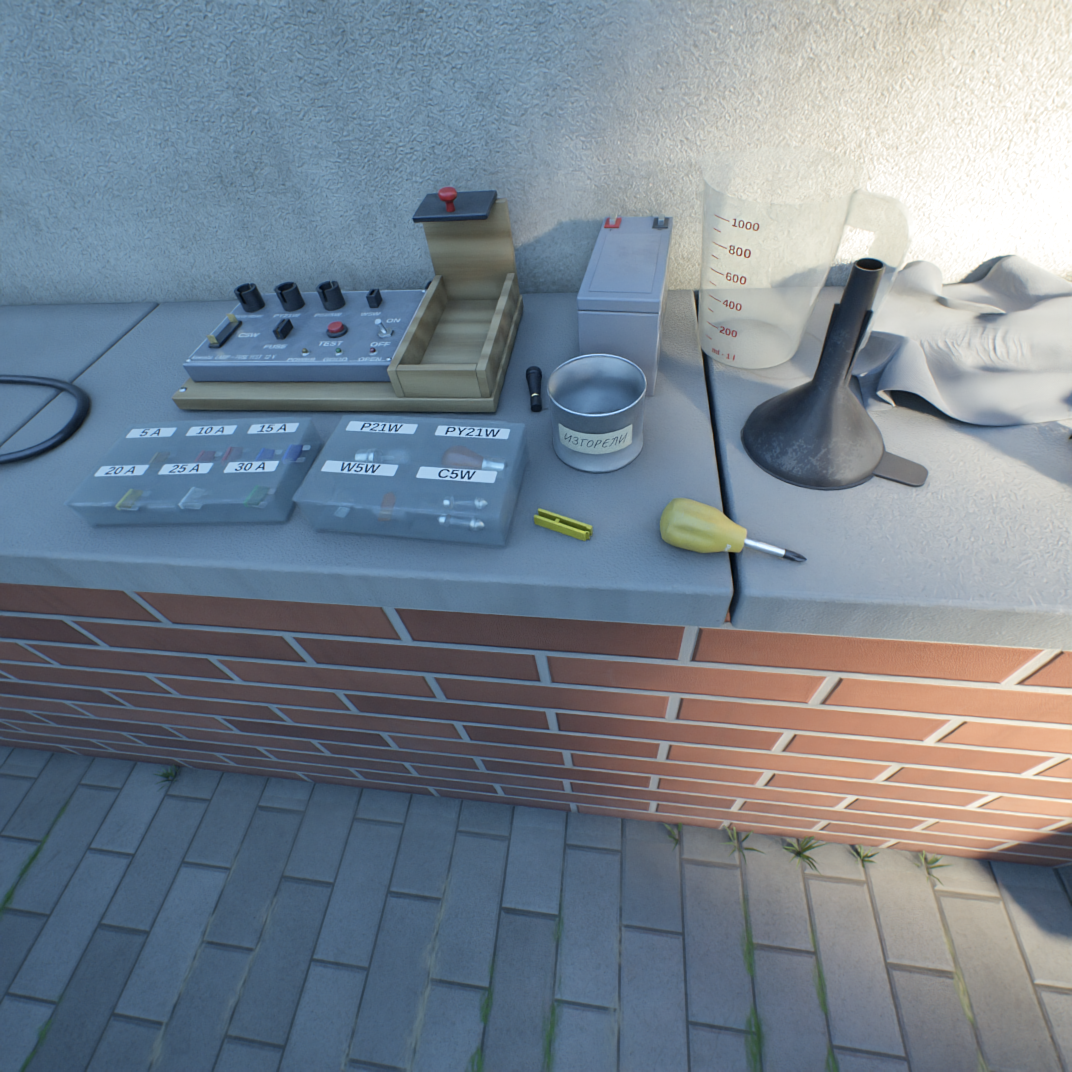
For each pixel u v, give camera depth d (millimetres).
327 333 515
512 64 468
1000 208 505
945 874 894
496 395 476
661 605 363
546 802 965
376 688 634
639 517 389
